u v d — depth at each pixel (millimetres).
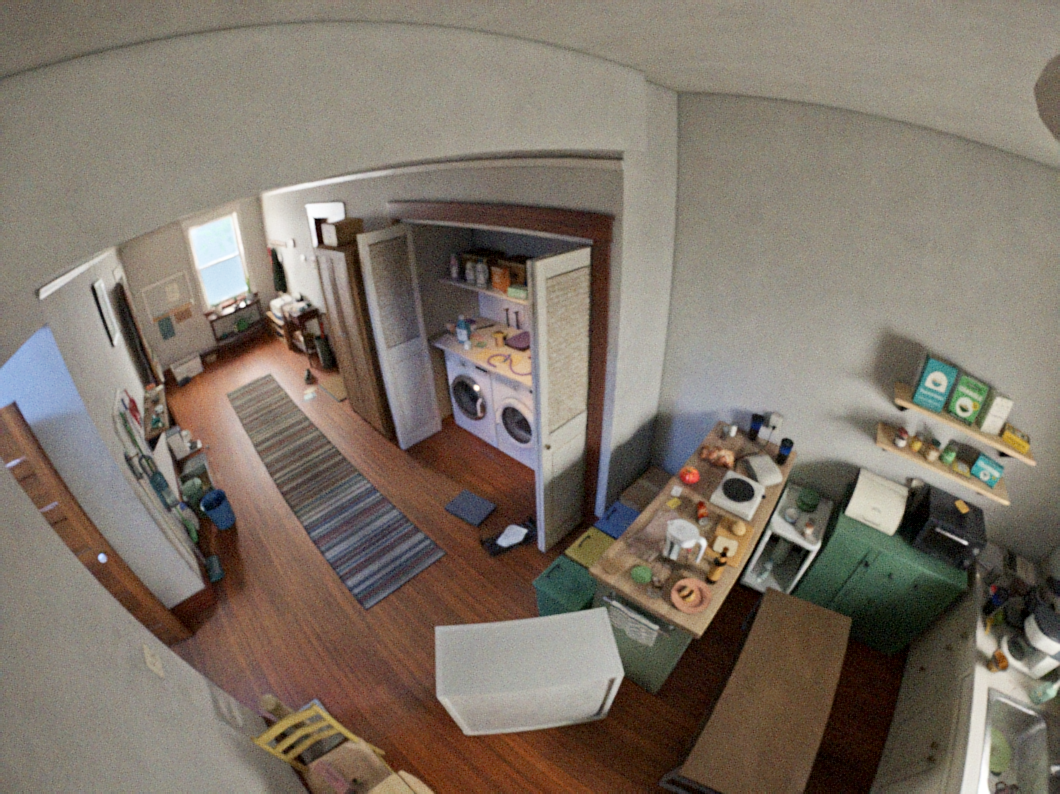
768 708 1452
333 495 3463
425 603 2604
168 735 728
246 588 2567
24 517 617
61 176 371
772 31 671
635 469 3112
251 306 6487
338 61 683
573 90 1217
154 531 1971
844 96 1106
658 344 2657
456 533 3134
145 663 901
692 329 2553
